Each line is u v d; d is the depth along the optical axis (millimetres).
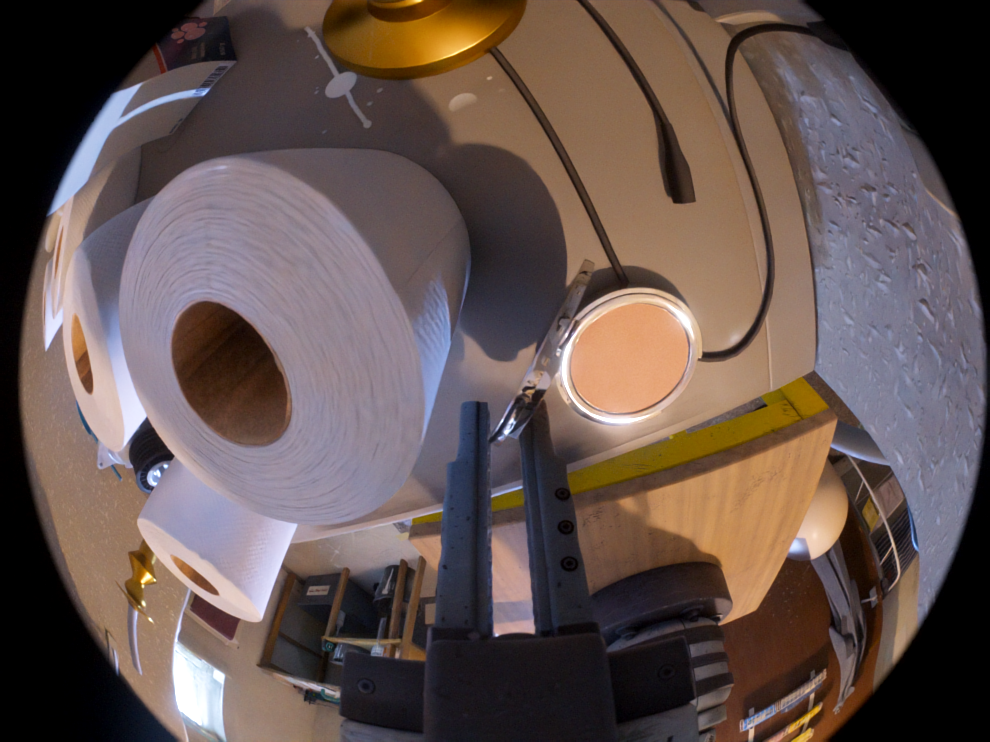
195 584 155
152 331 66
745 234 146
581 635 56
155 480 186
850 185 85
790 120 102
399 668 66
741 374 186
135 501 266
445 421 203
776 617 1033
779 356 179
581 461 217
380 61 101
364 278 62
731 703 825
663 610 281
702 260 155
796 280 155
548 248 156
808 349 176
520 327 175
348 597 1884
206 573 137
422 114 125
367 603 2004
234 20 58
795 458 246
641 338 168
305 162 60
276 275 61
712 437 276
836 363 159
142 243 53
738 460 245
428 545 293
